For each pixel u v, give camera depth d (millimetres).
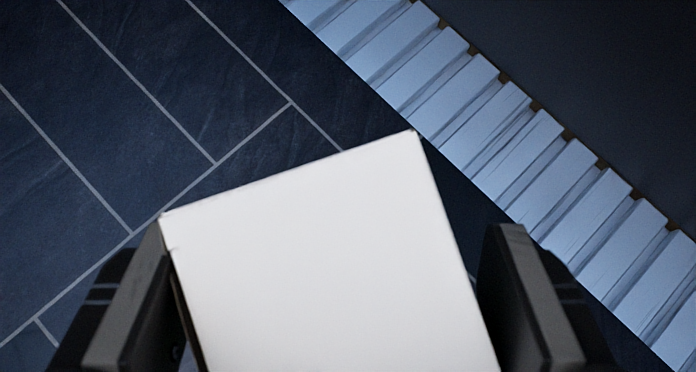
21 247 373
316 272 100
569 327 89
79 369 78
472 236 396
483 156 431
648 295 394
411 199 102
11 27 422
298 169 102
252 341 99
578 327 95
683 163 363
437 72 437
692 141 344
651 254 414
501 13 394
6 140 395
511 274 100
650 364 377
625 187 418
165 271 98
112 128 403
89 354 82
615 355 378
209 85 418
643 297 393
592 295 389
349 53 451
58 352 87
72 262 372
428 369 100
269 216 101
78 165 393
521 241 108
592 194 414
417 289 101
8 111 401
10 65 412
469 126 425
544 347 86
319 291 100
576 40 358
